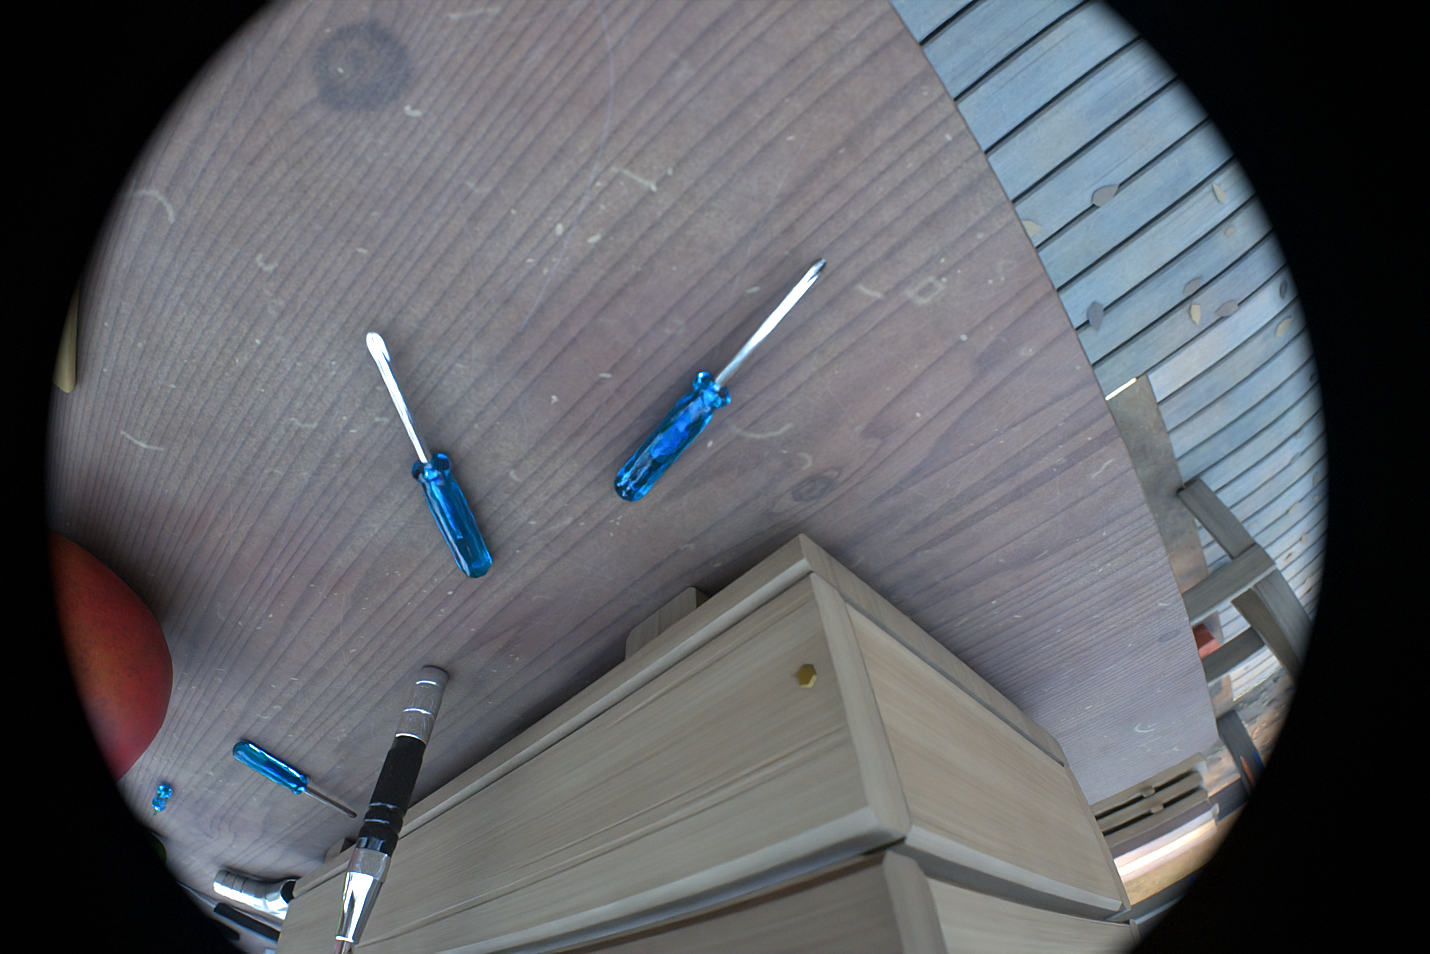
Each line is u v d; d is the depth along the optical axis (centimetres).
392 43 10.7
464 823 22.6
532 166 12.5
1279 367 97.9
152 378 15.2
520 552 19.7
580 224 13.3
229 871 43.6
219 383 15.4
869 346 15.3
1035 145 76.8
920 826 11.3
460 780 25.4
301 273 13.7
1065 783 22.1
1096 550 20.2
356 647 22.8
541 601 21.2
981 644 23.4
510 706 25.4
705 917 11.7
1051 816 18.1
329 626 22.0
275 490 17.8
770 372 15.7
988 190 12.8
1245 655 115.8
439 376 15.6
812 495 18.4
